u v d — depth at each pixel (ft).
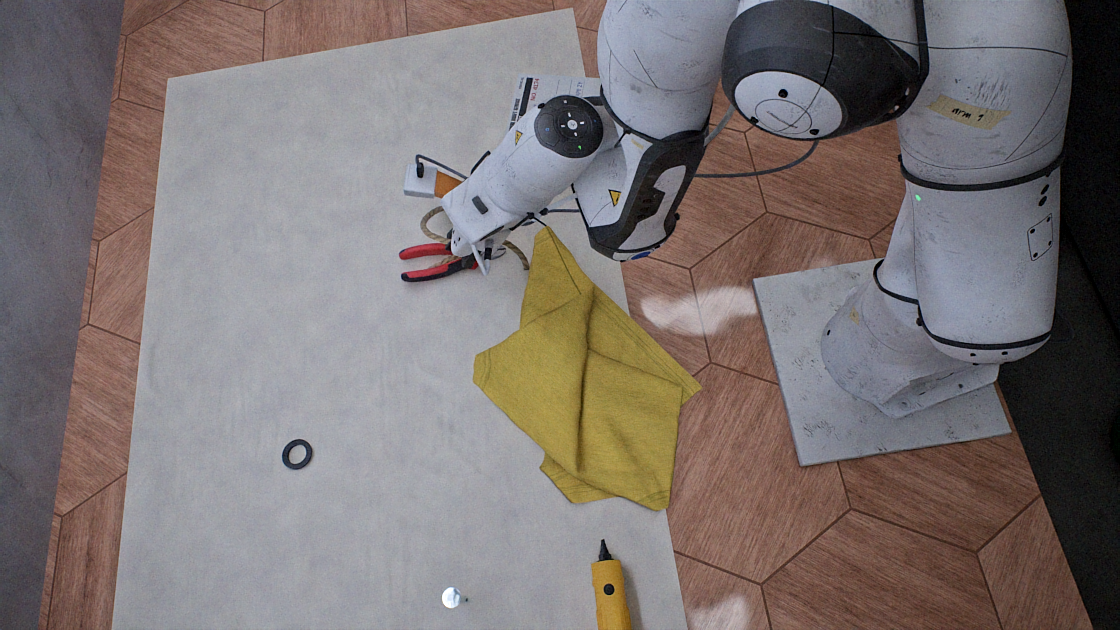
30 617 3.144
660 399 3.279
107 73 4.313
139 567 3.231
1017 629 2.834
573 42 4.154
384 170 3.932
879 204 3.590
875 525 3.025
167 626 3.124
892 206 3.579
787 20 1.387
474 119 4.008
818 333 3.319
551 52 4.140
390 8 4.385
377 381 3.468
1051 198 1.871
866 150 3.713
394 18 4.351
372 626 3.049
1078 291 6.165
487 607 3.037
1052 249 1.970
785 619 2.921
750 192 3.681
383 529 3.199
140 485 3.376
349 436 3.376
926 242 2.046
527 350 3.399
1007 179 1.728
